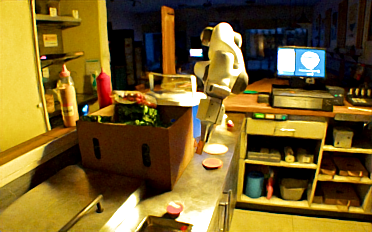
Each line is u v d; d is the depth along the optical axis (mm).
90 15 2483
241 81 933
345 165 1761
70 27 2613
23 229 556
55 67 2642
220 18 7661
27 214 616
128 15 7936
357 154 1923
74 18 2418
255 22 7302
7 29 1485
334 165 1829
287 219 1852
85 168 900
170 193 824
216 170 969
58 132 986
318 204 1820
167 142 787
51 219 604
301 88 1802
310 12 6595
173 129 820
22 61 1640
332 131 1896
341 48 4106
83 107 2465
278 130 1714
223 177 914
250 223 1854
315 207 1789
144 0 6091
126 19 7847
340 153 1967
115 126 833
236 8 7397
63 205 669
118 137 843
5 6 1446
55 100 2414
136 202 760
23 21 1600
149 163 858
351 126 1988
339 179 1668
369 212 1642
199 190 836
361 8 3082
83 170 884
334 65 4581
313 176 1784
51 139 906
